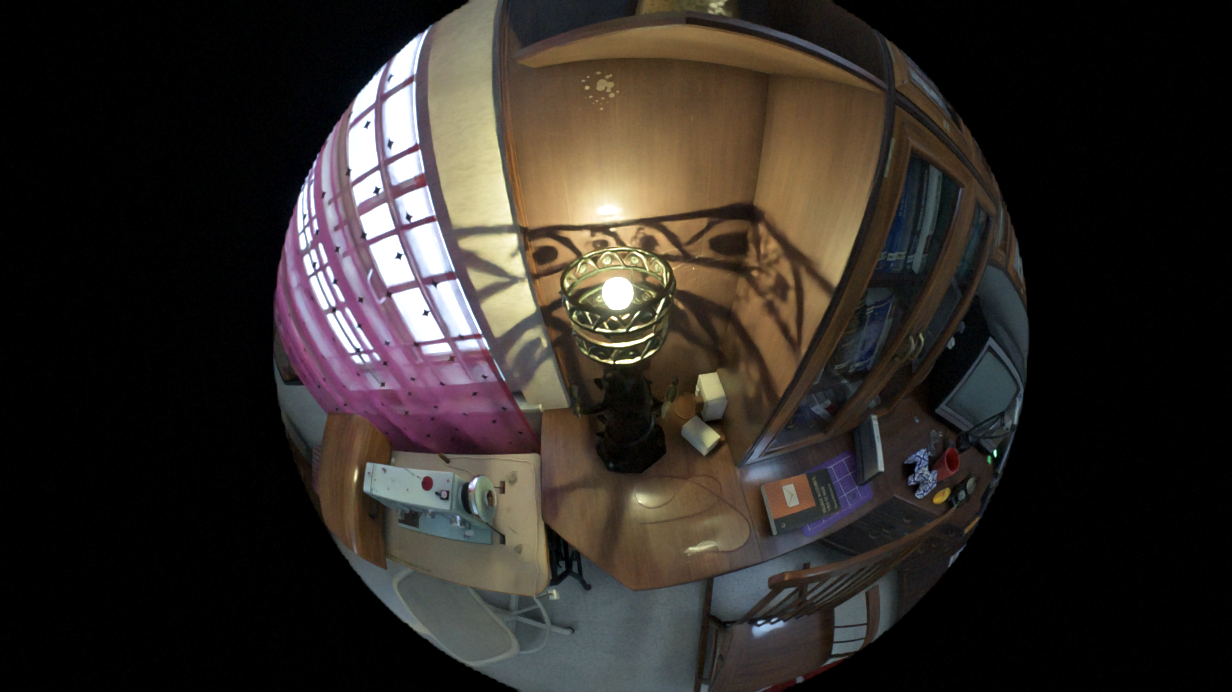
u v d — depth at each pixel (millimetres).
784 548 573
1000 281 636
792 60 177
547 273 545
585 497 685
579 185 441
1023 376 298
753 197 499
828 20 138
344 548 616
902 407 834
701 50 222
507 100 313
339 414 568
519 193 426
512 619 817
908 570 740
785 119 343
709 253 574
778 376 505
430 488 493
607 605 1015
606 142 398
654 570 557
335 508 331
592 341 410
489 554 571
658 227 519
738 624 594
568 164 412
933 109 138
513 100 317
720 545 597
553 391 813
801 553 1158
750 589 1054
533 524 653
